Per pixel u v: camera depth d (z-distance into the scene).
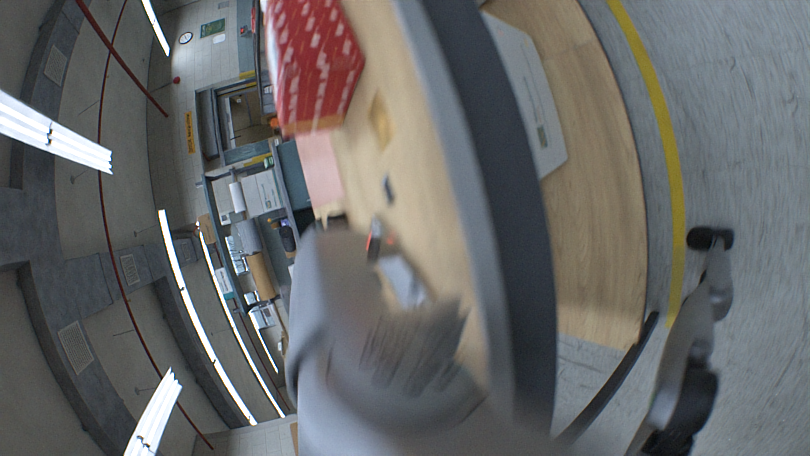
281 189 2.218
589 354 0.976
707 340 0.168
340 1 0.269
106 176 2.130
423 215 0.256
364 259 0.138
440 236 0.240
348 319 0.085
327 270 0.120
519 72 0.580
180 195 4.046
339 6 0.265
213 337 4.991
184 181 4.071
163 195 3.889
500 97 0.279
